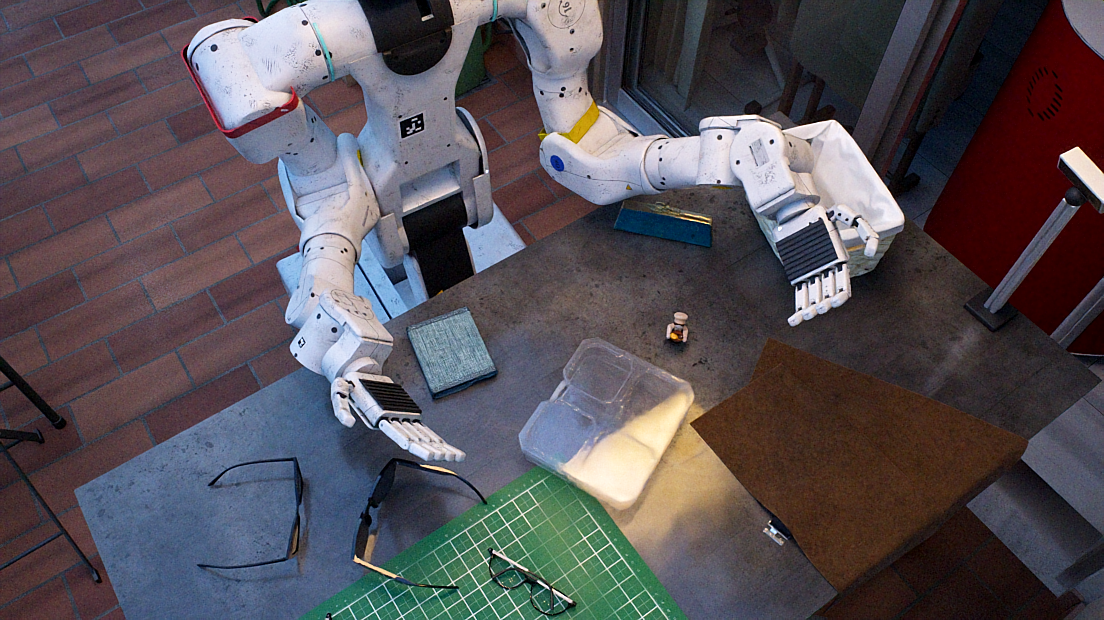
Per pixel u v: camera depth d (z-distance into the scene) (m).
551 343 1.345
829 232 1.109
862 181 1.373
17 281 2.361
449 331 1.336
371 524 1.181
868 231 1.046
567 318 1.372
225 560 1.152
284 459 1.193
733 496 1.207
